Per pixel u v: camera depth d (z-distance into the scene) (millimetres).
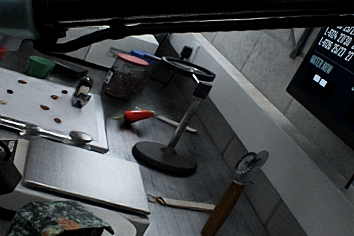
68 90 1695
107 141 1415
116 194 1038
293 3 312
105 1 328
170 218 1178
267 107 1440
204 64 1962
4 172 382
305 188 1096
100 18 335
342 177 1079
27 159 1054
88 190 1015
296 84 1216
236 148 1614
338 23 316
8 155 385
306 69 1201
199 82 1422
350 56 1062
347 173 1098
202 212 1256
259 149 1340
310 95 1143
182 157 1478
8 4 330
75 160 1119
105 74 2105
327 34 1177
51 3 334
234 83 1647
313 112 1107
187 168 1436
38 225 732
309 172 1107
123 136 1549
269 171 1253
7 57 1894
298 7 314
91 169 1104
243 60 1832
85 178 1058
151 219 1146
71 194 989
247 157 1079
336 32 1146
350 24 315
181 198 1291
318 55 1177
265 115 1384
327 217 993
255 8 318
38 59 1830
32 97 1530
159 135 1656
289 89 1237
